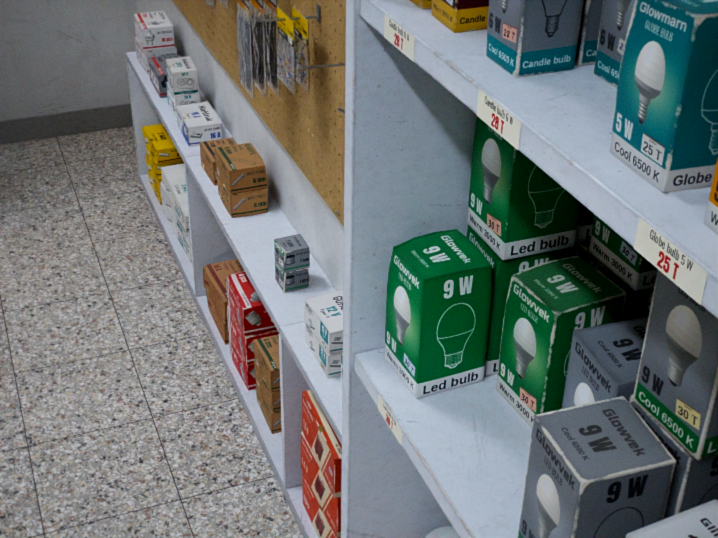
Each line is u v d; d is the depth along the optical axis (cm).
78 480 239.1
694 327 60.9
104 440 250.9
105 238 331.5
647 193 49.2
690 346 61.5
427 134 82.9
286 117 217.5
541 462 66.6
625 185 49.8
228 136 275.5
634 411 67.1
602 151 53.0
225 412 260.4
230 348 261.4
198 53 296.9
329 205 200.9
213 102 290.1
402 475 101.8
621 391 70.3
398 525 105.3
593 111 57.3
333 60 183.6
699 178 49.3
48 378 270.7
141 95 333.9
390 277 86.3
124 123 402.3
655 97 48.0
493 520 74.9
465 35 67.3
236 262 277.3
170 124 281.3
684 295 61.1
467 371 87.1
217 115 286.8
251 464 244.7
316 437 199.1
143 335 287.5
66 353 279.9
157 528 227.0
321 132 197.7
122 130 400.5
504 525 74.5
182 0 293.7
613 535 65.1
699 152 48.4
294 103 210.3
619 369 71.4
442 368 85.7
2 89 379.5
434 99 81.5
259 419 243.4
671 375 63.8
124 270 315.6
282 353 205.1
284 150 231.6
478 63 63.1
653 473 63.3
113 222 340.2
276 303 209.3
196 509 232.1
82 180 364.9
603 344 73.5
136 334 287.8
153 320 293.7
